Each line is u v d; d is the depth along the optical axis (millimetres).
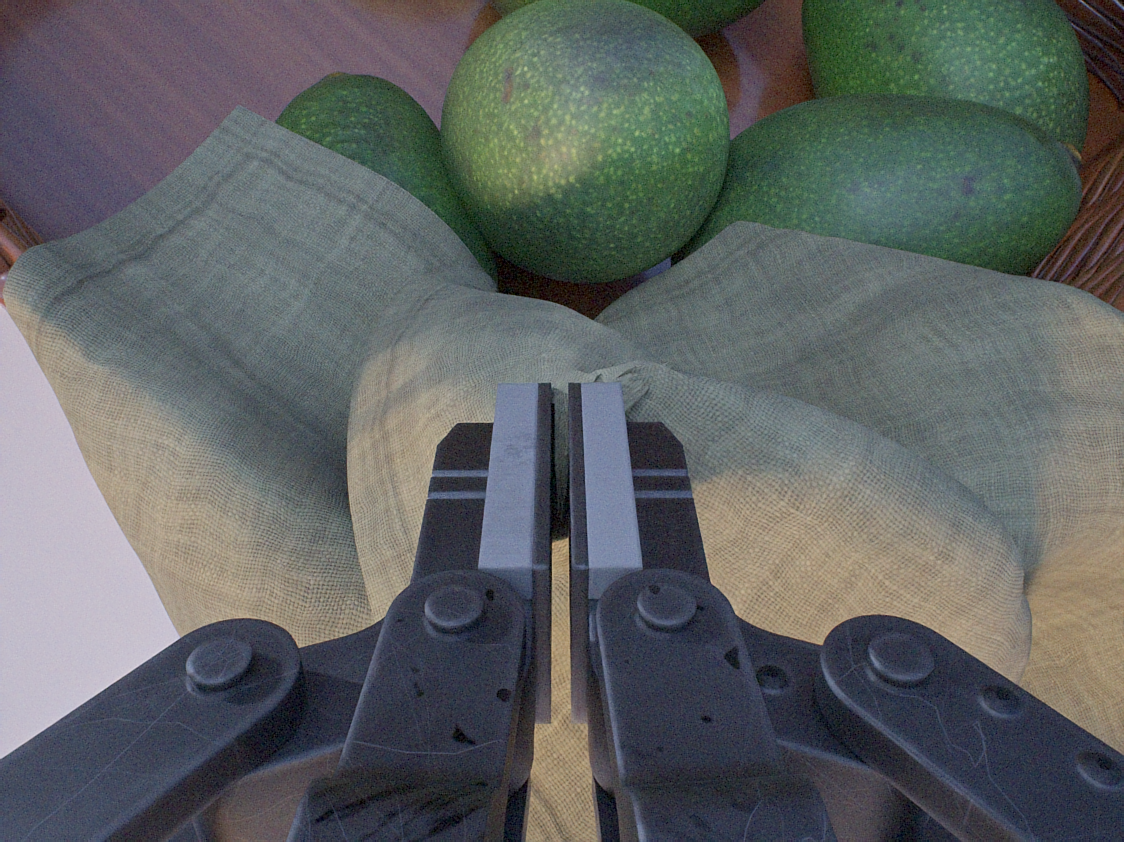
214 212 199
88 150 280
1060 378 160
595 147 192
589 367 130
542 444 102
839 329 188
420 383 149
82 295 158
